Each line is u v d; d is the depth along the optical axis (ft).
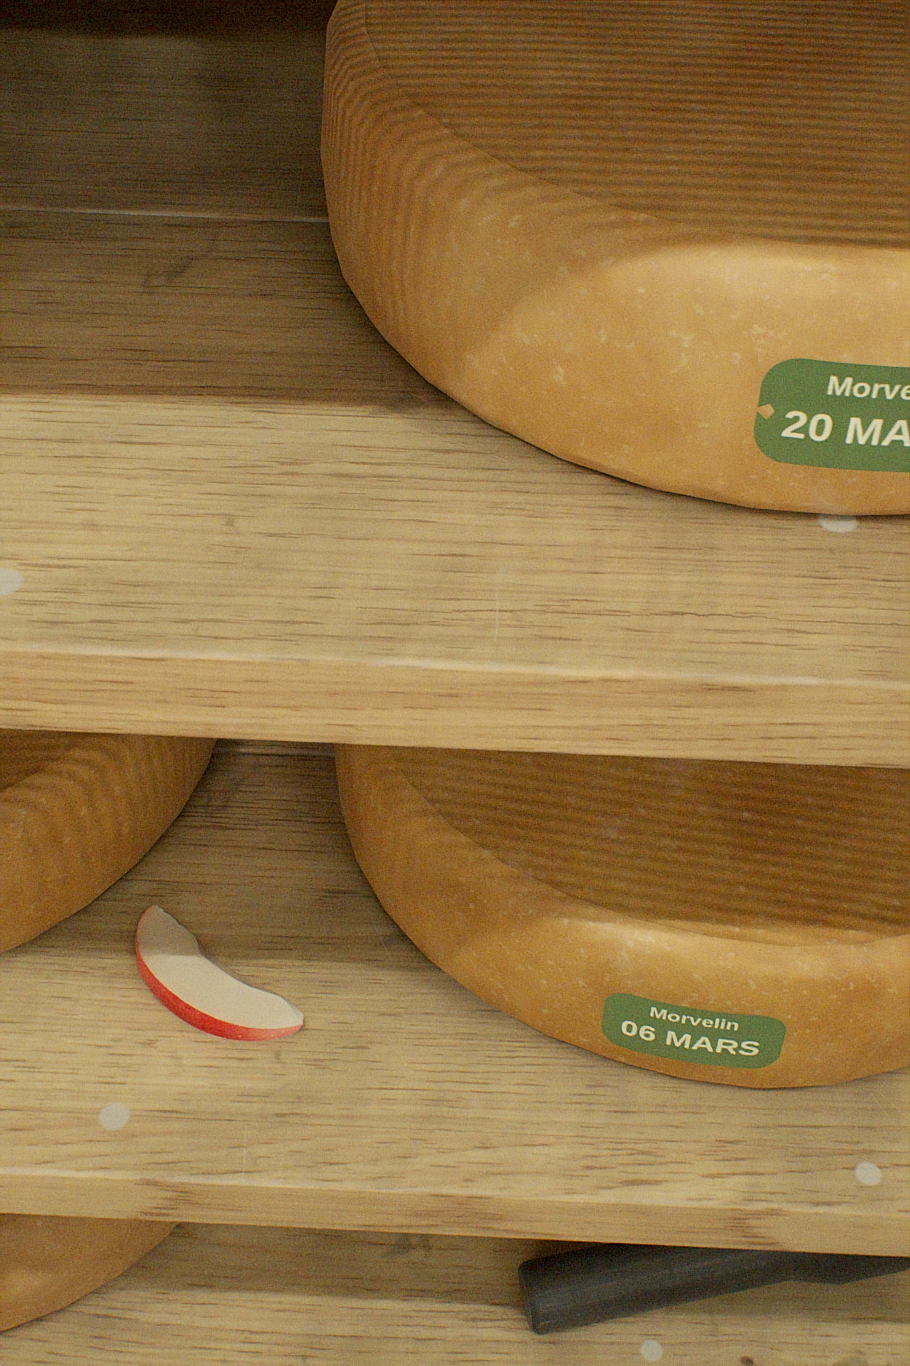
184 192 1.700
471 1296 2.367
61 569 1.261
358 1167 1.707
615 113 1.330
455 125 1.318
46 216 1.656
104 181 1.714
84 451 1.371
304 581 1.258
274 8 2.049
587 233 1.222
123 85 1.880
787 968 1.635
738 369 1.225
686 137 1.303
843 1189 1.701
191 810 2.056
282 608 1.235
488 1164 1.713
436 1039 1.822
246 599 1.241
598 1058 1.809
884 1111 1.769
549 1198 1.690
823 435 1.244
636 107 1.338
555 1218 1.715
